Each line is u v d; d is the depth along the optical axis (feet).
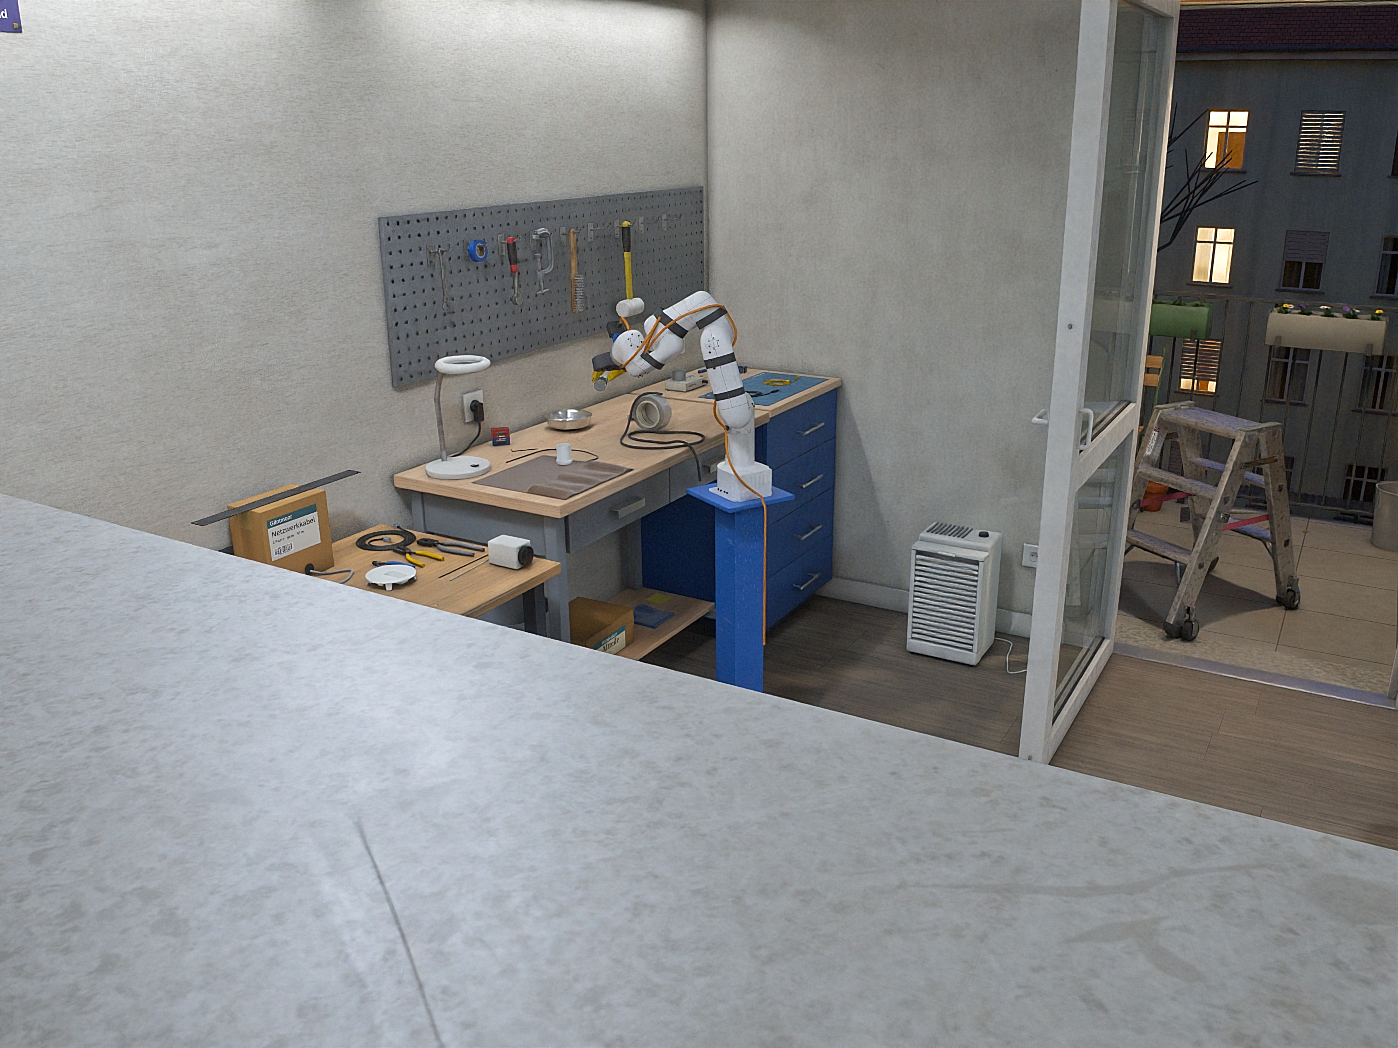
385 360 10.331
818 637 14.189
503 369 11.759
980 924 0.560
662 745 0.729
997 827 0.639
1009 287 13.058
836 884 0.593
